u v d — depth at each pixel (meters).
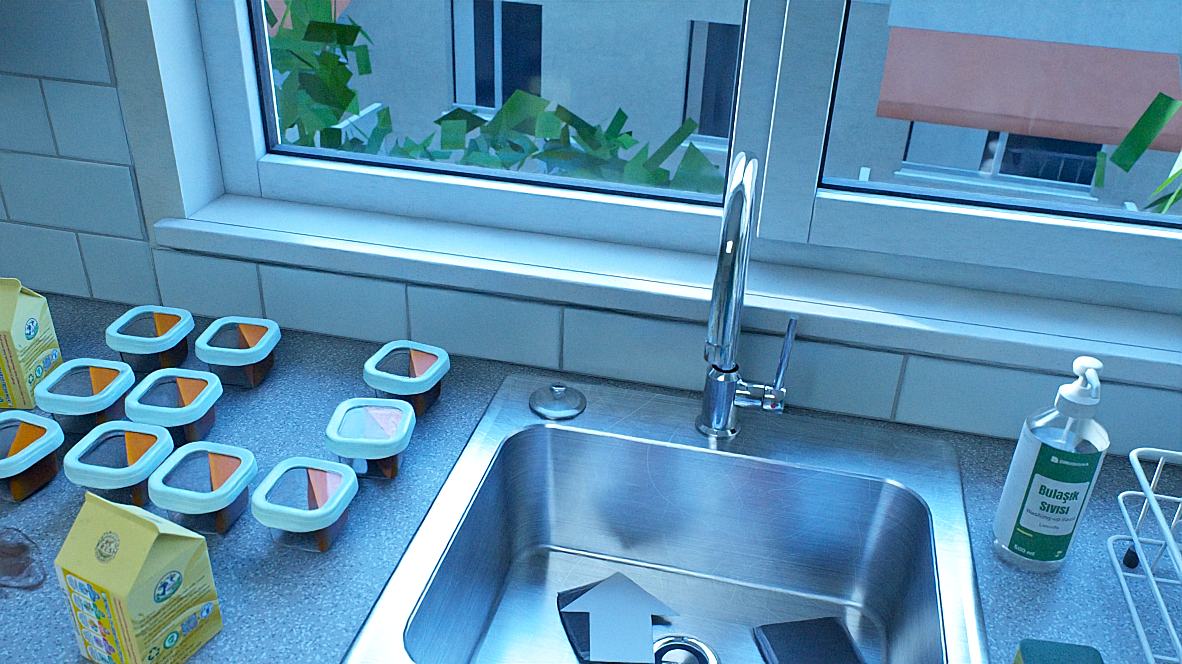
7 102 1.234
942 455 1.115
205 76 1.261
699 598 1.146
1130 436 1.111
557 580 1.163
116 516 0.775
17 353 1.095
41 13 1.163
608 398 1.190
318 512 0.904
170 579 0.784
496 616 1.110
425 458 1.079
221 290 1.301
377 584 0.912
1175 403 1.081
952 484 1.067
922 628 0.955
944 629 0.887
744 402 1.104
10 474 0.955
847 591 1.144
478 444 1.099
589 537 1.193
